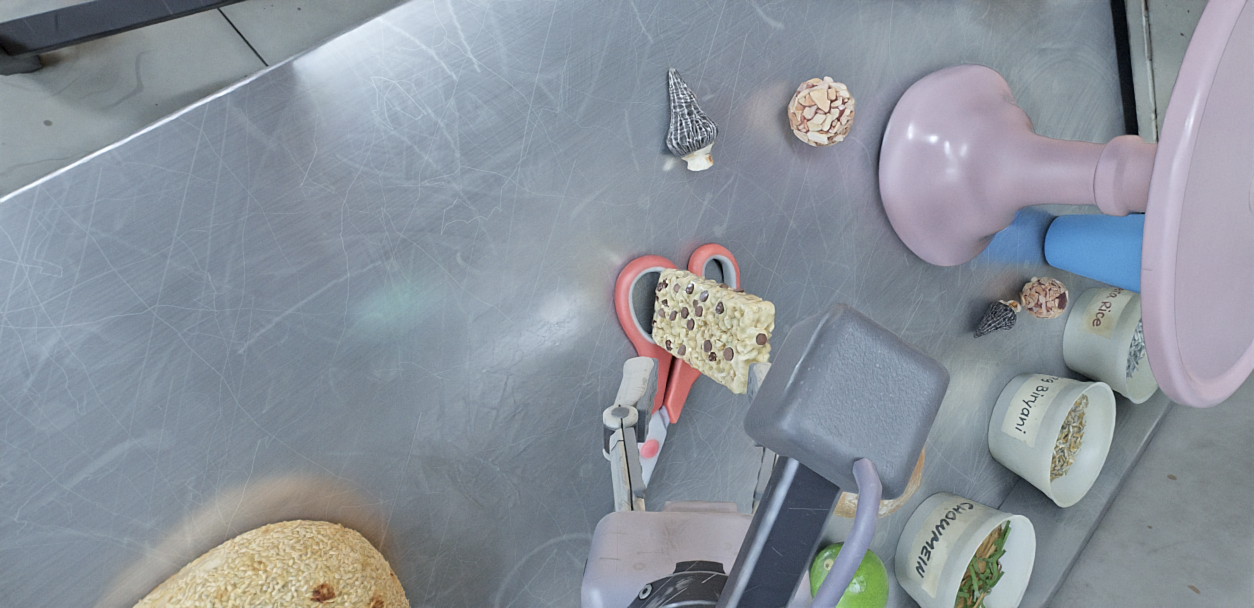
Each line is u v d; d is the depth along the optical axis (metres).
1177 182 0.239
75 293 0.203
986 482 0.599
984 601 0.545
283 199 0.231
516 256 0.287
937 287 0.490
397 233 0.256
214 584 0.215
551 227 0.295
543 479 0.317
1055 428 0.525
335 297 0.247
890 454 0.093
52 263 0.199
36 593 0.211
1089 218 0.552
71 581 0.216
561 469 0.322
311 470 0.254
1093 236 0.534
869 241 0.432
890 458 0.093
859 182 0.415
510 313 0.291
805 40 0.365
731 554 0.151
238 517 0.242
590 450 0.330
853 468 0.090
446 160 0.262
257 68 0.865
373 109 0.243
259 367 0.237
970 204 0.409
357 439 0.262
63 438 0.208
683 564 0.146
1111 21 0.575
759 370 0.246
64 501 0.211
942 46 0.439
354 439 0.261
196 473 0.231
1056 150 0.377
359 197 0.246
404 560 0.283
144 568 0.228
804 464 0.104
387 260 0.256
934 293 0.489
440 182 0.262
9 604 0.208
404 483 0.277
